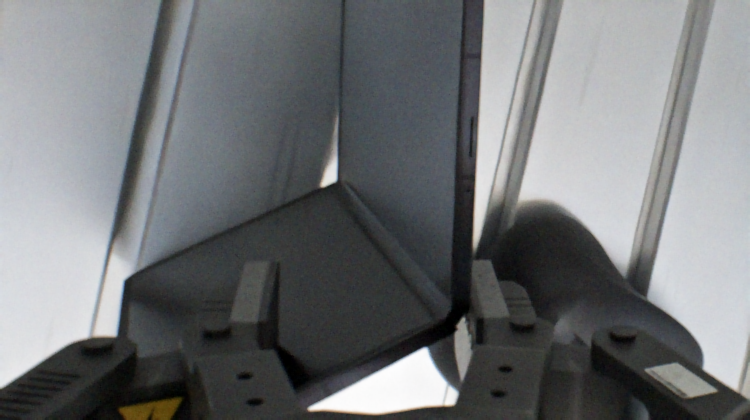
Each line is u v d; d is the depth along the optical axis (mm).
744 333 435
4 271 333
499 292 227
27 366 338
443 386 390
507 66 386
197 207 352
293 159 362
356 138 333
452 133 225
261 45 354
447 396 403
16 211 332
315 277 277
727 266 429
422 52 252
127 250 357
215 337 192
